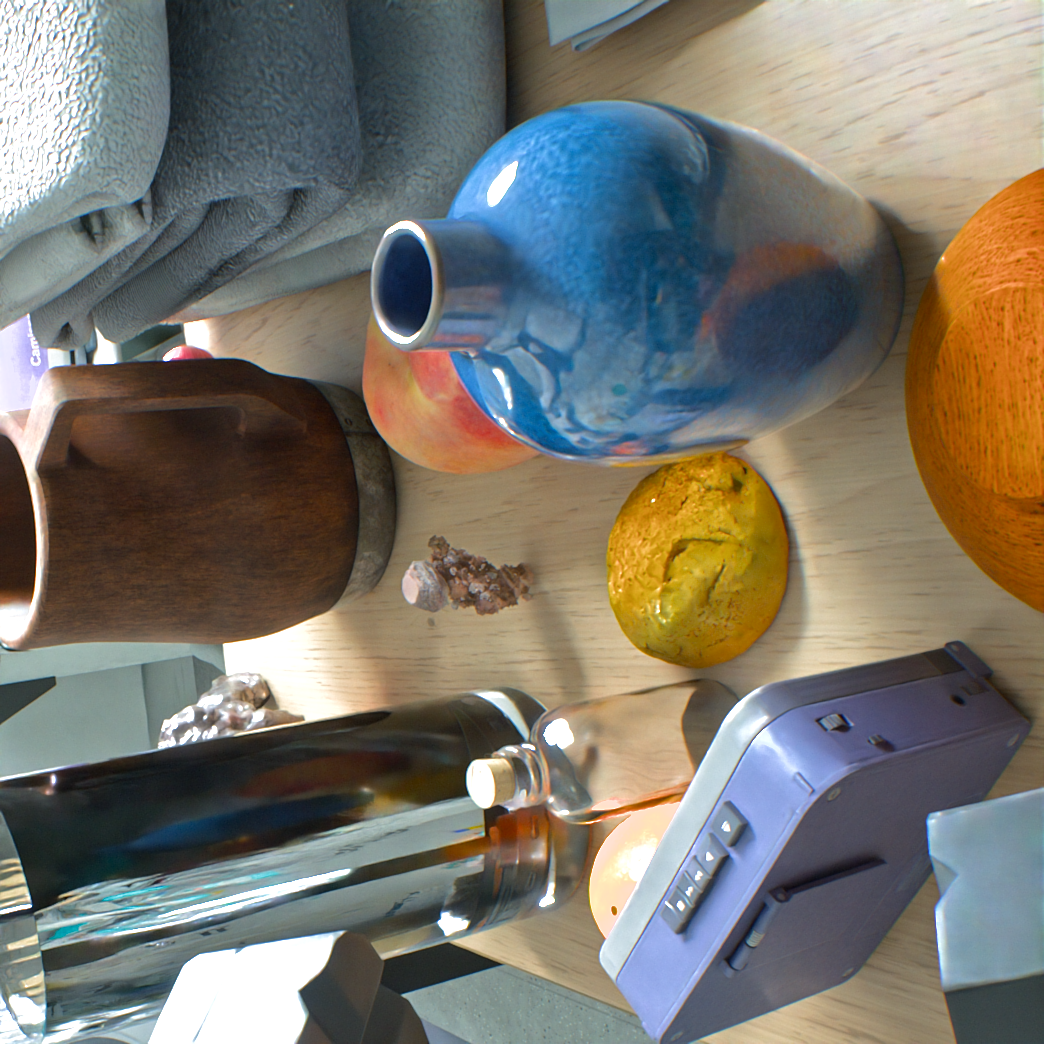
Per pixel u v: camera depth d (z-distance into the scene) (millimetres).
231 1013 98
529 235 296
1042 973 61
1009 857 68
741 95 368
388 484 598
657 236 283
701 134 291
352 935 101
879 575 365
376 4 458
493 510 537
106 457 551
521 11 449
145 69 404
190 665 3117
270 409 549
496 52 450
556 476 495
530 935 570
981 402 267
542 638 524
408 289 320
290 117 421
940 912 69
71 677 2949
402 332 315
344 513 586
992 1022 65
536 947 568
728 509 396
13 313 607
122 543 555
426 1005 2390
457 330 303
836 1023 412
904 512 352
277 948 102
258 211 479
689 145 287
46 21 408
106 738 3000
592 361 299
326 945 98
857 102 329
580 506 486
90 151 410
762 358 301
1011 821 70
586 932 532
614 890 457
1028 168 286
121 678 2996
